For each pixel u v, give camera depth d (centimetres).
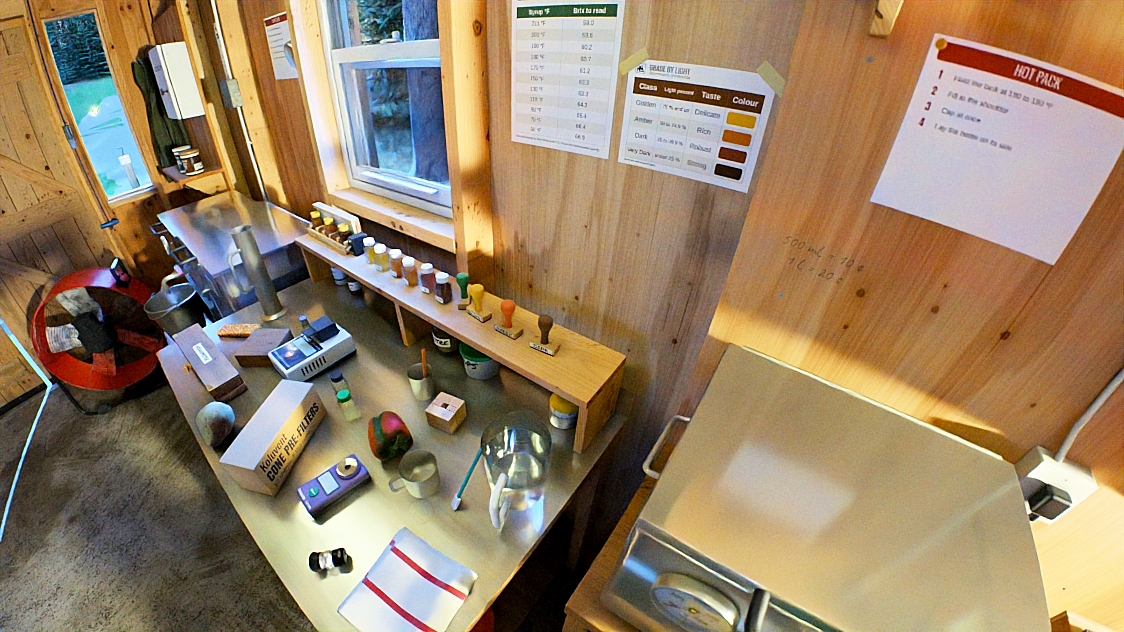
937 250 34.2
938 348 38.0
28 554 101.8
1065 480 30.8
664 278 68.0
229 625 104.3
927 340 38.5
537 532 57.9
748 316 51.6
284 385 68.4
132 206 190.3
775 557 27.2
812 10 31.1
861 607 23.6
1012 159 26.5
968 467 33.0
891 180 34.1
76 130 149.0
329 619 45.1
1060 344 29.3
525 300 93.1
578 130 63.5
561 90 61.5
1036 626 19.9
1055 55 20.8
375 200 104.1
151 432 162.3
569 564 120.9
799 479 33.0
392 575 50.4
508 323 71.3
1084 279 25.9
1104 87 19.1
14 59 110.2
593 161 65.0
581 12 52.8
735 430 37.7
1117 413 27.0
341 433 70.7
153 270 213.3
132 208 190.7
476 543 56.0
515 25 59.8
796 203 41.2
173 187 206.7
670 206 60.9
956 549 26.3
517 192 78.4
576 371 65.6
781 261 45.4
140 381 188.9
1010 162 26.7
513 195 79.4
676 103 52.2
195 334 84.1
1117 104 18.9
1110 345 25.9
